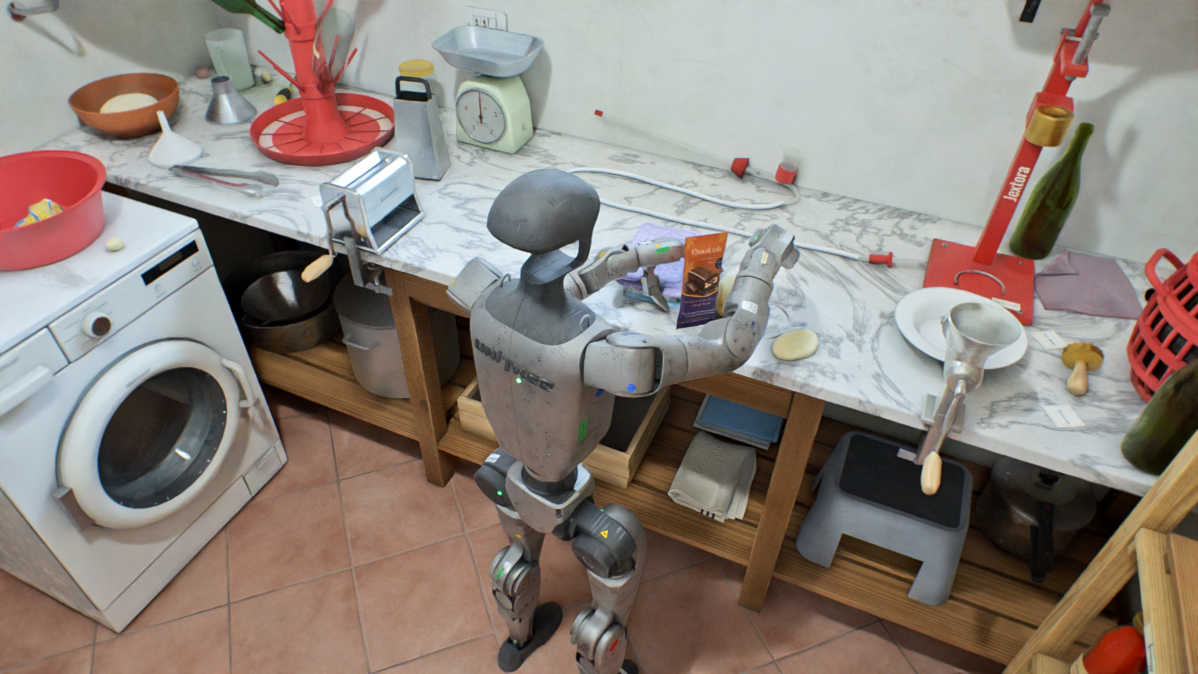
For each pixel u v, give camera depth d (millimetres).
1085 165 1519
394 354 2089
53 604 1913
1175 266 1256
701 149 1849
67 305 1478
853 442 1819
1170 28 1331
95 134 1933
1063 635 1310
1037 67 1451
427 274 1535
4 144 1812
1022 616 1727
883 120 1629
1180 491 1049
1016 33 1432
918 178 1673
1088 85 1434
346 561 2020
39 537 1584
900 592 1767
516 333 1015
